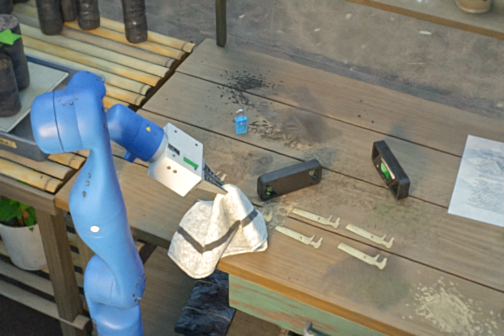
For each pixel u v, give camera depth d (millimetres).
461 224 1837
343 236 1815
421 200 1903
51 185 1928
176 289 2348
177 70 2282
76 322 2261
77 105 1196
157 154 1594
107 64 2300
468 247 1785
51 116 1191
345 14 4063
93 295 1527
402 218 1850
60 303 2229
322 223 1834
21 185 1955
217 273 2357
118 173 1957
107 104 2167
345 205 1880
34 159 1983
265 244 1773
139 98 2183
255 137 2062
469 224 1837
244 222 1702
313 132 2078
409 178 1951
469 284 1706
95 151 1242
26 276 2382
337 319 1698
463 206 1878
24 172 1959
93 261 1530
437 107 2160
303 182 1905
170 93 2199
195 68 2287
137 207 1871
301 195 1904
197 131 2078
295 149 2028
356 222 1840
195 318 2237
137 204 1878
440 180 1946
